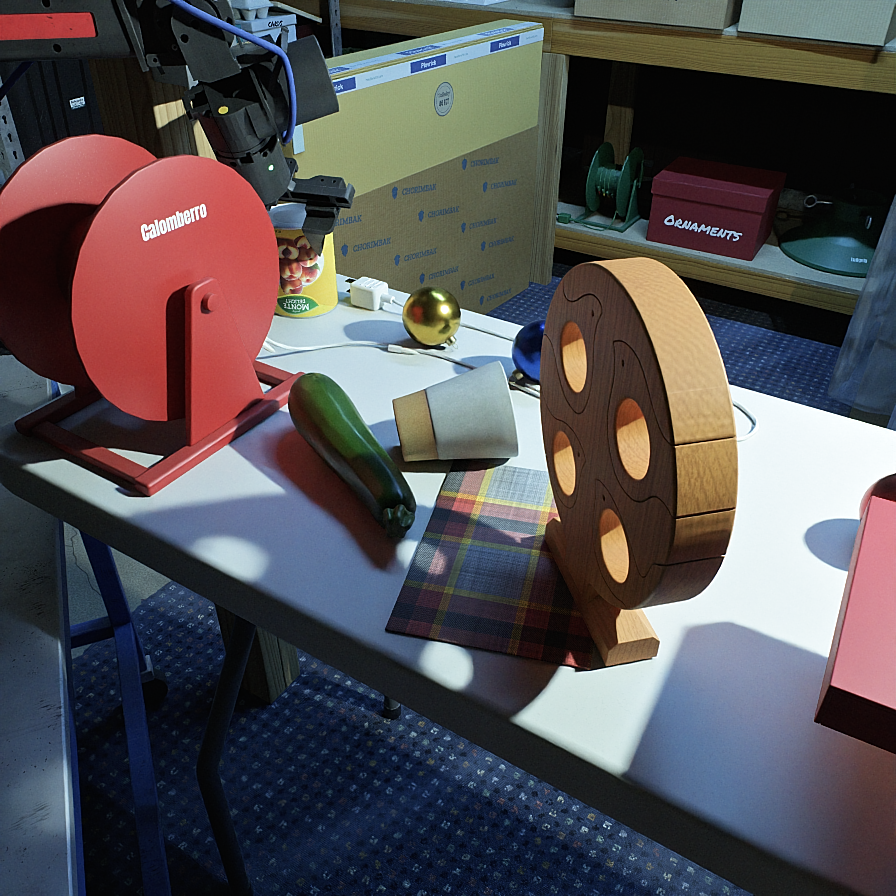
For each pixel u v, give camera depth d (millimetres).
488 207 2336
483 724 494
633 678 503
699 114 3396
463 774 1264
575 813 1214
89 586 1589
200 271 652
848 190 2404
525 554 589
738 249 2384
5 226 609
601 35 2220
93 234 559
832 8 1902
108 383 610
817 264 2333
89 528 657
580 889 1125
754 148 3349
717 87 3309
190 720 1340
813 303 2313
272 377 775
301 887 1124
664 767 454
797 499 645
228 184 648
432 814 1211
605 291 433
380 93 1829
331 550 594
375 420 731
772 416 741
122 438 706
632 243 2513
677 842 450
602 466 470
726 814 432
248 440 705
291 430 718
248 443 702
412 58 1873
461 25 2416
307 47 669
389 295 898
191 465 668
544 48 2320
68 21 608
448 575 572
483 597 555
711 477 387
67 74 1961
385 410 745
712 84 3313
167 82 796
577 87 3611
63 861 491
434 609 546
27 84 1887
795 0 1935
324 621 541
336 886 1126
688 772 452
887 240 2333
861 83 1959
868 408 1992
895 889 401
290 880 1132
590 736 470
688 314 401
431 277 2233
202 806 1219
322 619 543
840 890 403
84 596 1567
